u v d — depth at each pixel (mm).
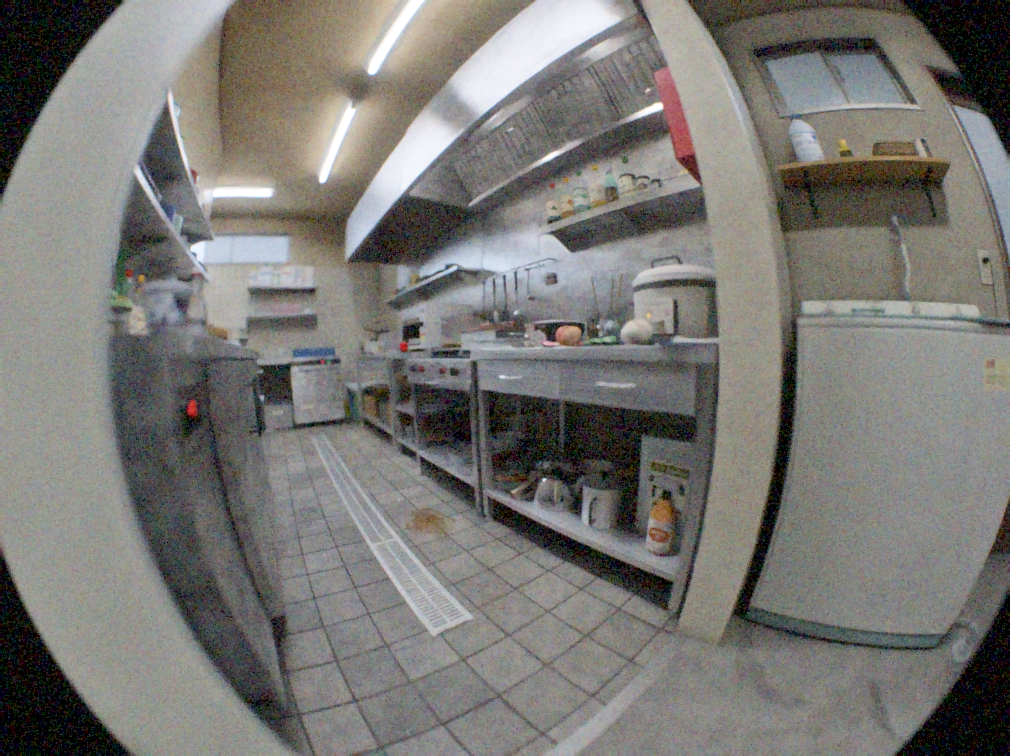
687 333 855
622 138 1320
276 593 603
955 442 233
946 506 226
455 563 1124
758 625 601
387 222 3062
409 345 2509
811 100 633
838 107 526
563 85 1261
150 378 277
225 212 2732
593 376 940
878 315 416
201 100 834
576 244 1661
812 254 812
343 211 3580
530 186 1883
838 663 316
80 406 59
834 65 443
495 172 1914
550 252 1810
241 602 391
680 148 670
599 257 1558
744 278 566
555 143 1527
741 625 628
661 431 1047
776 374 532
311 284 3541
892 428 389
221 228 2844
